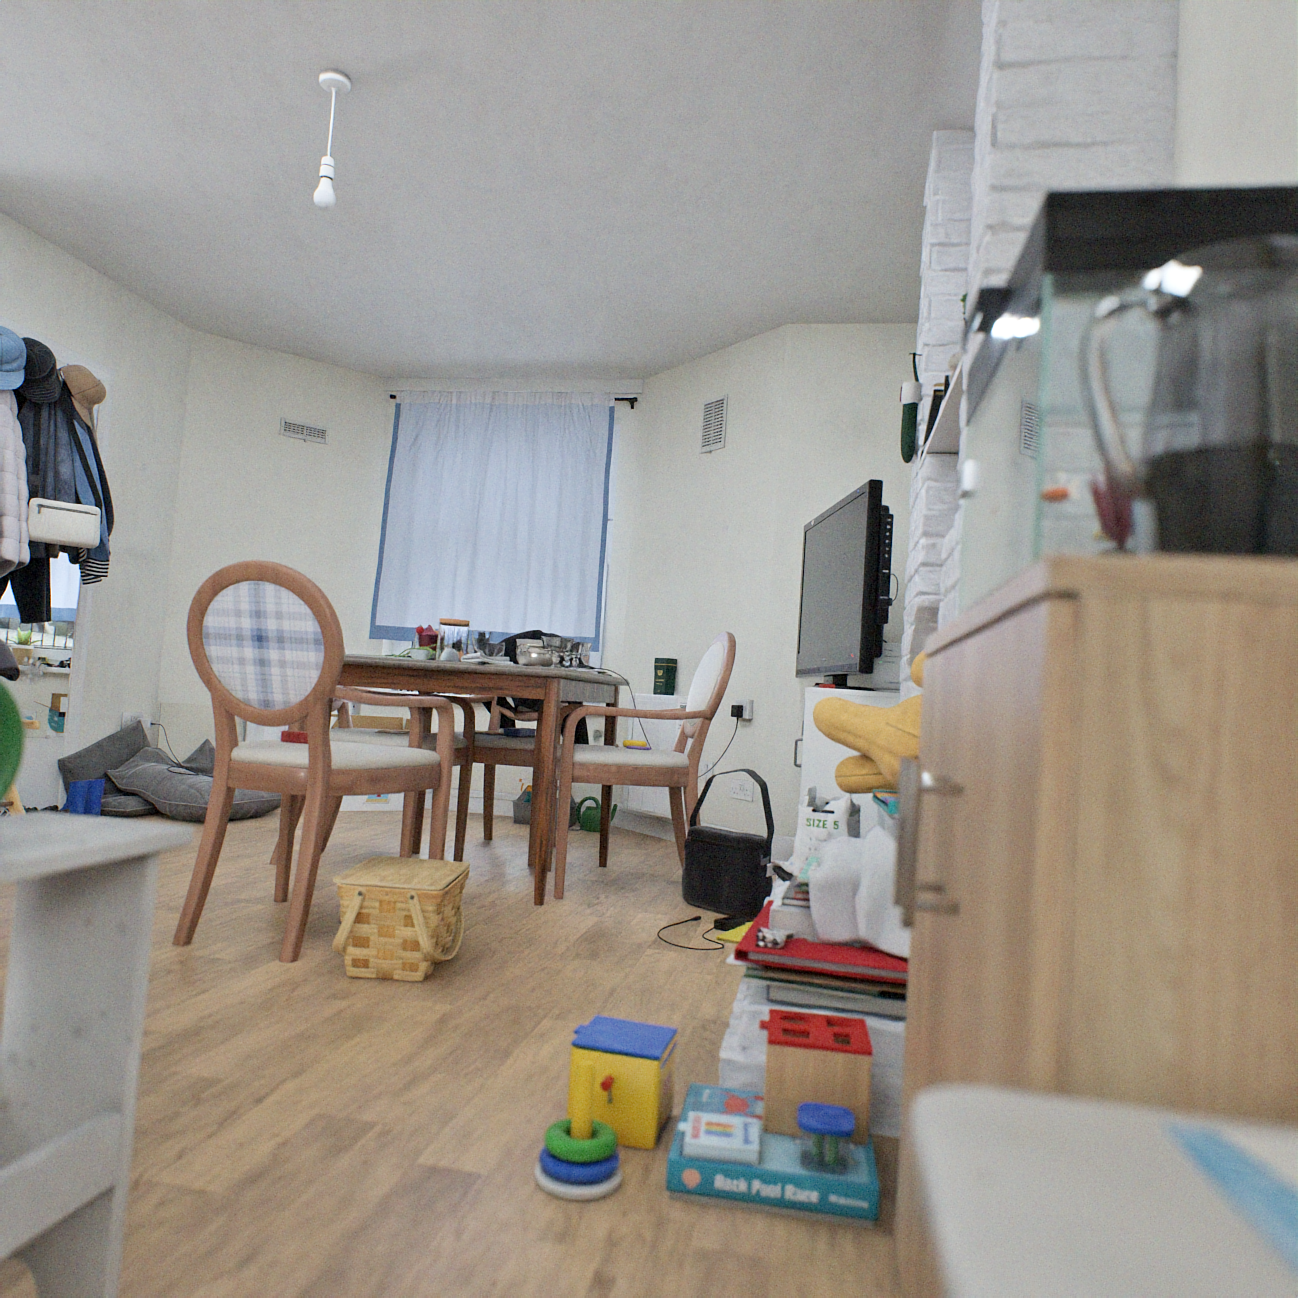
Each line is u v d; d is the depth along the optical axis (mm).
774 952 1637
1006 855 618
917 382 2892
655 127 3020
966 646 842
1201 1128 469
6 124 3250
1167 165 1697
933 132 2950
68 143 3343
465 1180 1349
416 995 2142
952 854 861
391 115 3051
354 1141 1442
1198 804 525
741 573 4583
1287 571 525
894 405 4370
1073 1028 528
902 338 4385
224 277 4385
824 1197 1300
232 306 4725
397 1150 1423
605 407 5330
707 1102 1532
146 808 4452
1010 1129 453
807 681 4351
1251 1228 375
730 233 3663
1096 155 1717
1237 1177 416
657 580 5123
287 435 5339
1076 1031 527
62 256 4209
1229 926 518
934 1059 897
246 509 5225
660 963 2539
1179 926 522
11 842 887
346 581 5526
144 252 4178
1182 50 1677
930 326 2901
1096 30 1731
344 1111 1540
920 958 1051
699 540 4864
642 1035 1567
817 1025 1521
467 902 3113
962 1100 484
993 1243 352
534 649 3367
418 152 3252
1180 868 524
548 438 5349
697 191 3380
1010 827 611
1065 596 563
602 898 3316
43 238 4105
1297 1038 509
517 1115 1568
